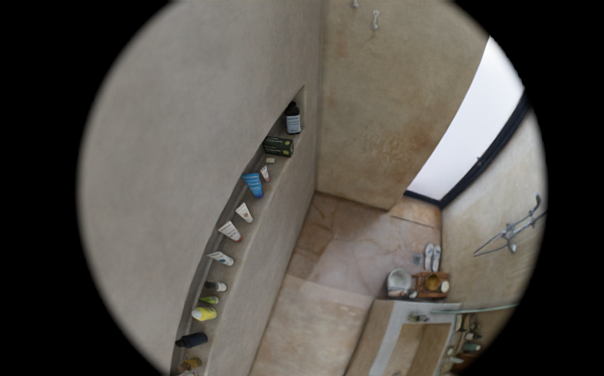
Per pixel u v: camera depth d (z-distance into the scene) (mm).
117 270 120
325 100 976
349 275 1464
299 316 1300
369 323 1180
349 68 759
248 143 437
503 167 805
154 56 111
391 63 655
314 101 916
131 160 142
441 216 1728
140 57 91
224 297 518
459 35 354
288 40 413
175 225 252
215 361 407
